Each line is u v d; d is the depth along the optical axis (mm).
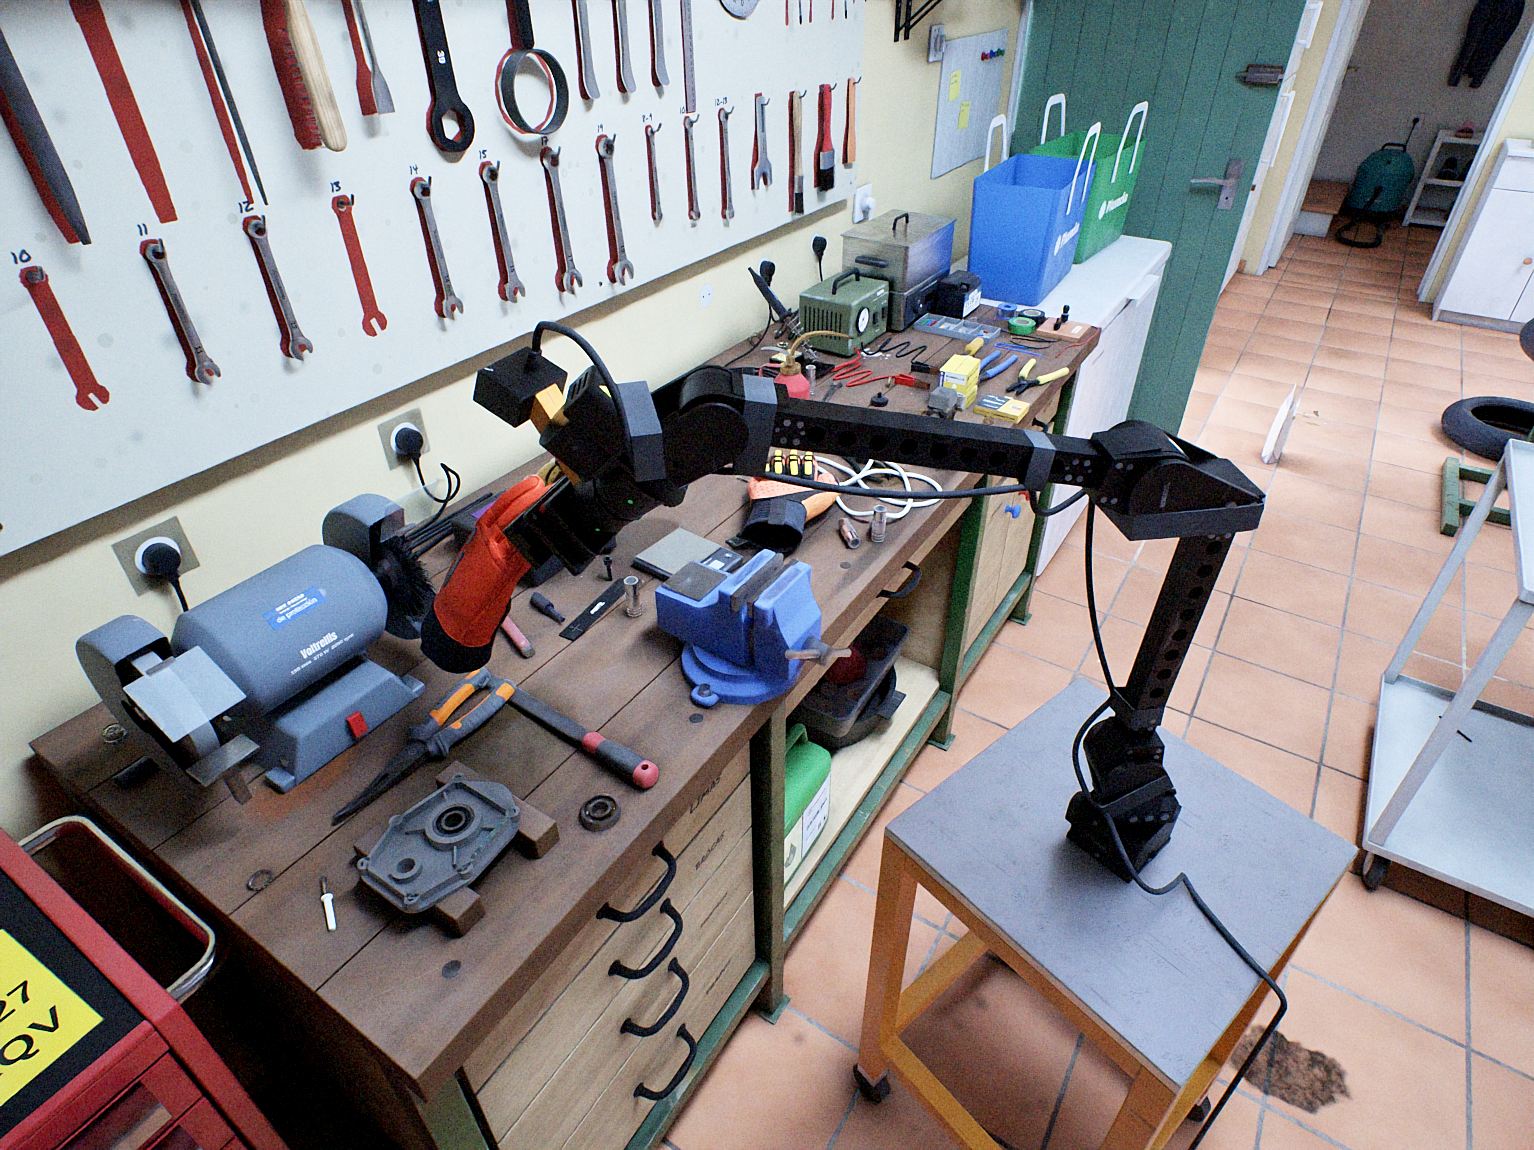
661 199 1597
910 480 1494
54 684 1029
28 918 811
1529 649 2502
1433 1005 1666
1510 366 4157
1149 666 919
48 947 788
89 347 918
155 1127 721
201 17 889
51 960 778
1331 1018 1646
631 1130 1284
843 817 1775
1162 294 3103
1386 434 3584
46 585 990
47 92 826
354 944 805
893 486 1477
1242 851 1092
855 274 1961
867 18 2070
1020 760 1211
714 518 1395
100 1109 713
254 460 1148
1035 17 2876
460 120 1202
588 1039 1071
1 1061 707
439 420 1381
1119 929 1005
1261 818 1133
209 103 941
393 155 1136
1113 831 990
